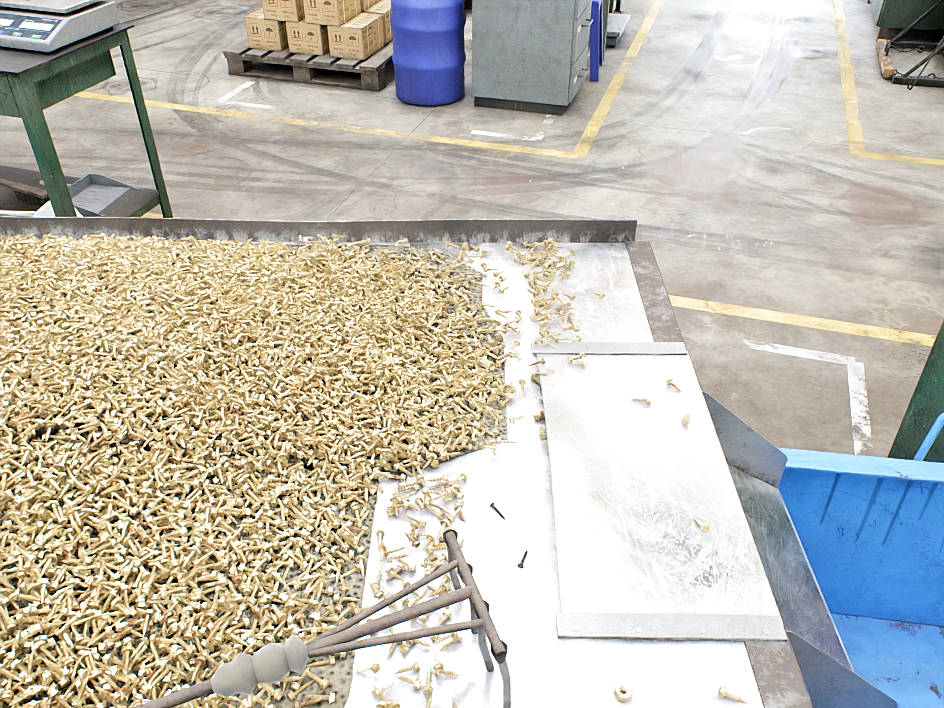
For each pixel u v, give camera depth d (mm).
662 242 3384
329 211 3619
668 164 4010
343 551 1003
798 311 2969
